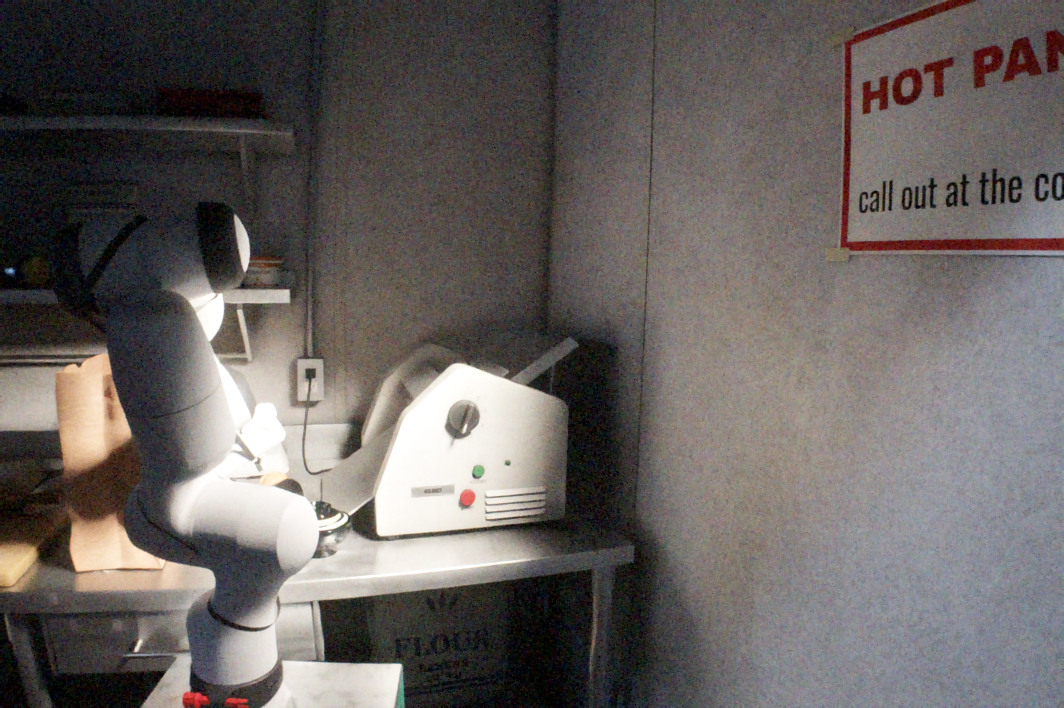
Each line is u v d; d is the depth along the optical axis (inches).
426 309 70.39
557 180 71.74
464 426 46.35
